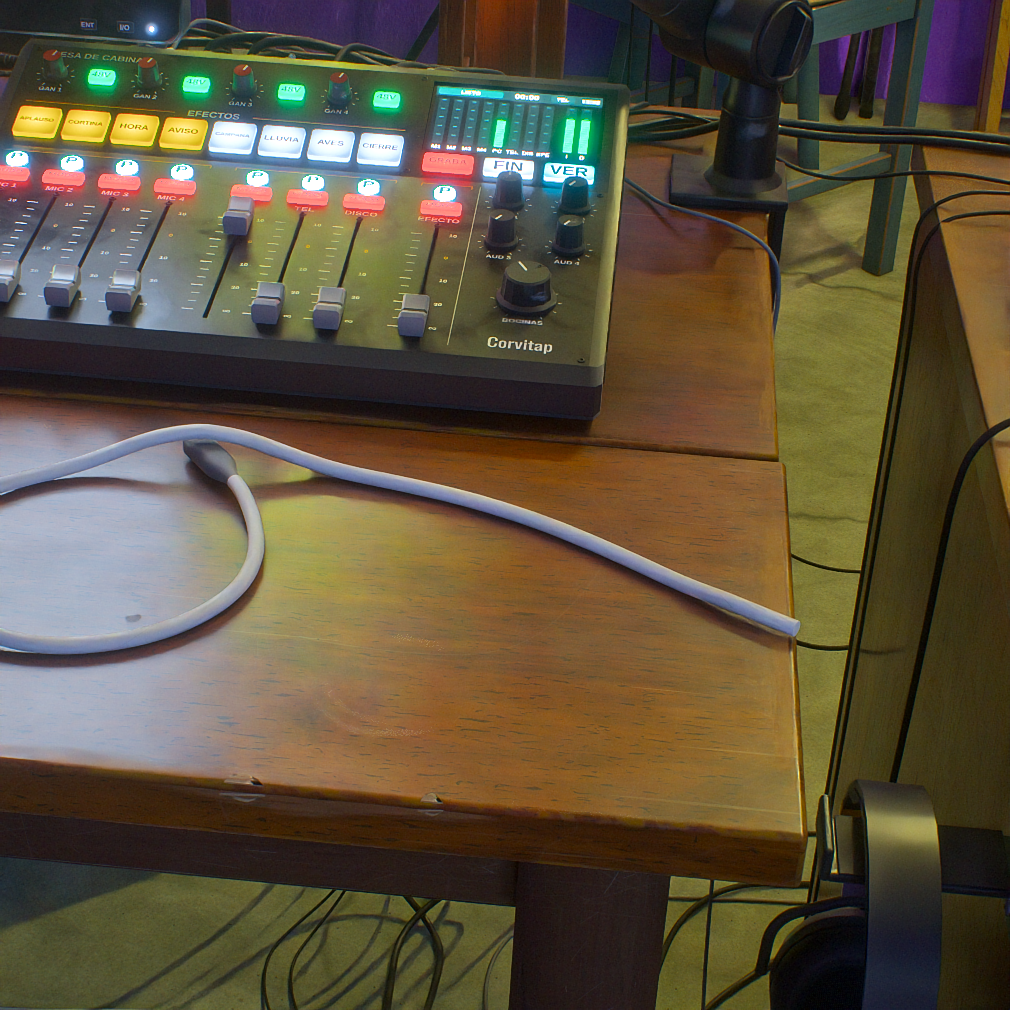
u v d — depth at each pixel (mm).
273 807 774
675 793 778
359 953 1782
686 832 763
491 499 943
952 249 1233
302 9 3735
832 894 1596
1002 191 1286
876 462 2572
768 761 798
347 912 1825
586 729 809
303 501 946
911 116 2944
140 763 777
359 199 1117
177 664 833
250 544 901
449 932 1810
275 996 1733
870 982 875
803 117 3377
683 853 768
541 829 768
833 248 3137
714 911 1851
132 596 873
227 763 780
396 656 845
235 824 779
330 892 1809
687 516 952
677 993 1760
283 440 994
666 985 1767
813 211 3258
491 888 858
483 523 938
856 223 3225
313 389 1014
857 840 925
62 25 1122
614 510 954
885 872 893
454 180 1144
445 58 2870
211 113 1177
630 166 1322
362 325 1025
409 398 1012
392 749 792
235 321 1024
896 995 875
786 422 2651
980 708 1059
